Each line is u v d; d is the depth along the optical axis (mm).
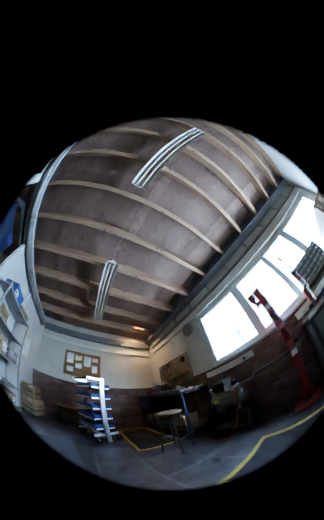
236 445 365
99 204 1109
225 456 252
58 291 1932
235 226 1604
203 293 2517
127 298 2376
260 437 287
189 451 524
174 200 1348
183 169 926
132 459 343
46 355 1701
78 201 913
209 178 1052
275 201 1034
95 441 549
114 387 2334
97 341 3014
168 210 1465
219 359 1802
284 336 819
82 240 1434
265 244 1416
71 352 2319
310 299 575
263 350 1204
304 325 691
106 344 3203
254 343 1332
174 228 1715
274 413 546
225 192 1245
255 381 1121
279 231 1157
